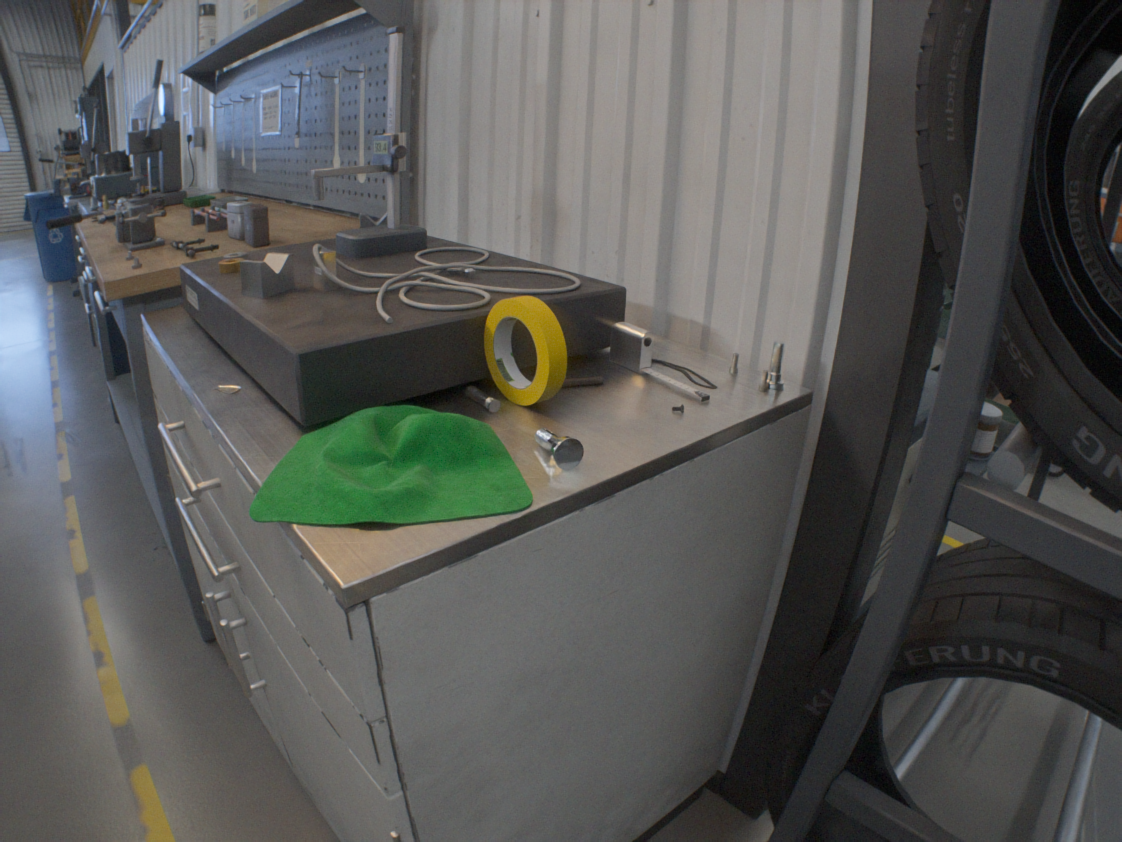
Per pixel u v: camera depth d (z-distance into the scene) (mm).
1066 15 541
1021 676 566
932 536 539
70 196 3152
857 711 637
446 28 1228
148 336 1002
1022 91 381
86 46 7891
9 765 1037
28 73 8611
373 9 1187
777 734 829
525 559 560
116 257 1251
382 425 639
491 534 523
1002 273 439
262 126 1970
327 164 1641
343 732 592
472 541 511
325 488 532
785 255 842
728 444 722
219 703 1292
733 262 906
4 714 1137
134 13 5524
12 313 4171
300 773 994
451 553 501
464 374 755
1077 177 1123
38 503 1902
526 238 1218
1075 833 898
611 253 1063
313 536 492
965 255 458
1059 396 489
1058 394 490
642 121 951
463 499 552
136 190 2530
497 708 609
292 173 1842
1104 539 425
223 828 1005
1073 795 965
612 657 716
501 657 585
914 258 691
